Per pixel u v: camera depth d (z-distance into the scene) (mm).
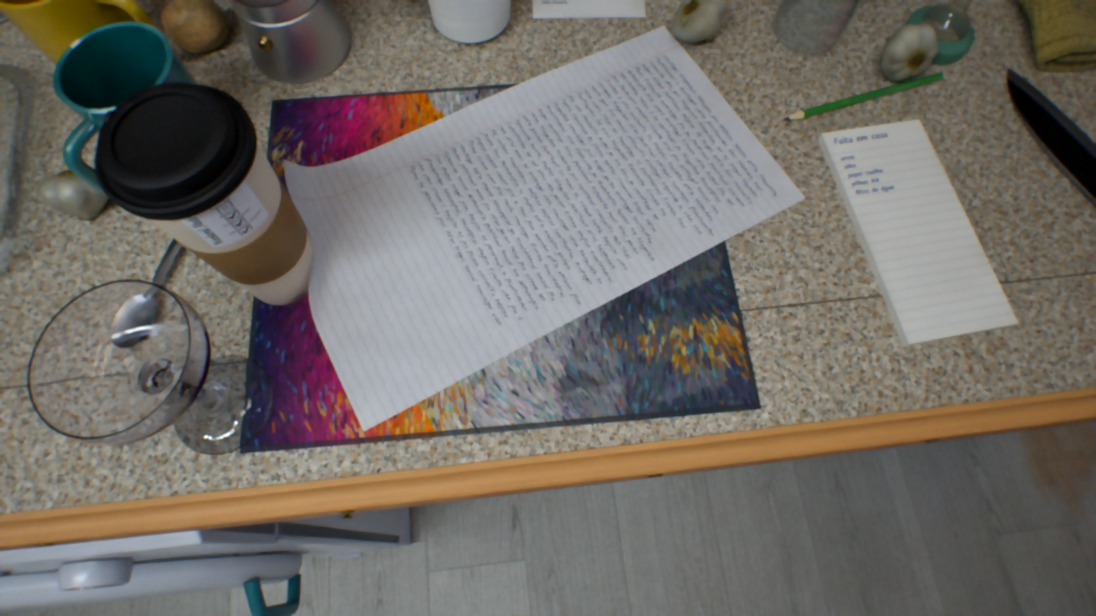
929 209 492
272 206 369
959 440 1338
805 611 1212
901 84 540
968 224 488
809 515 1278
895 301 463
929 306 462
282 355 448
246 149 324
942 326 456
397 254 478
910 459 1322
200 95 323
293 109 528
